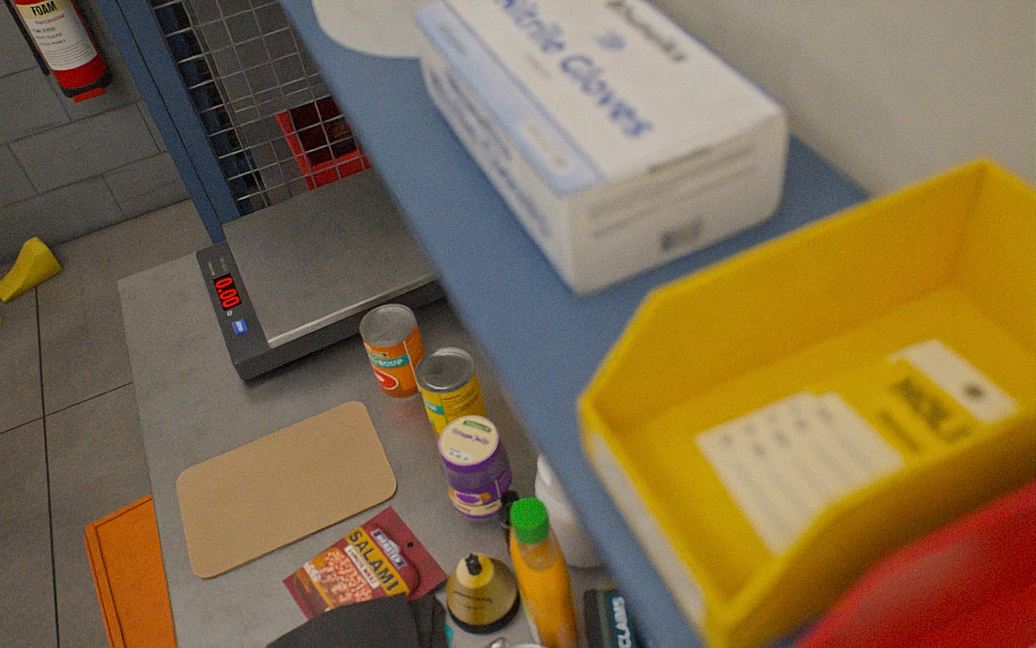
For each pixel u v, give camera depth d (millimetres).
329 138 2225
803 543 273
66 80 2619
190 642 1019
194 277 1469
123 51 1480
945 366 383
